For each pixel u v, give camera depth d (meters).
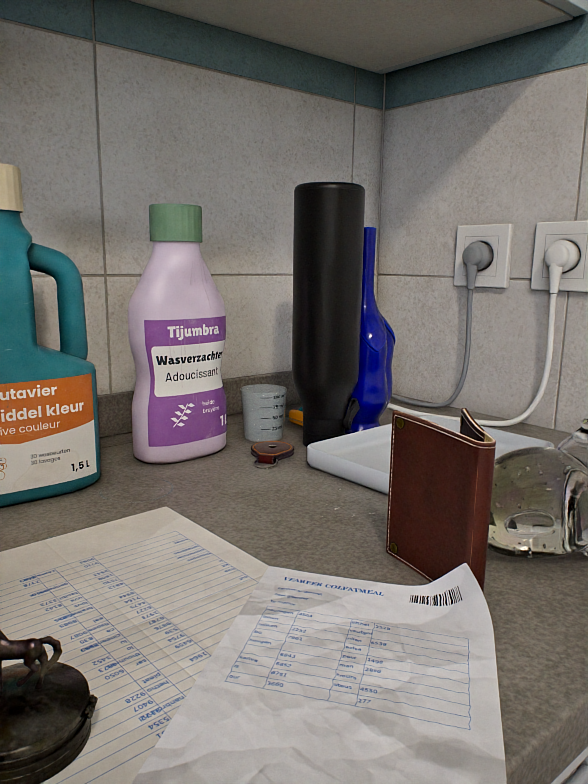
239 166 0.823
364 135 0.954
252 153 0.832
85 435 0.569
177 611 0.380
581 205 0.757
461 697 0.308
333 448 0.682
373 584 0.415
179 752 0.270
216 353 0.672
